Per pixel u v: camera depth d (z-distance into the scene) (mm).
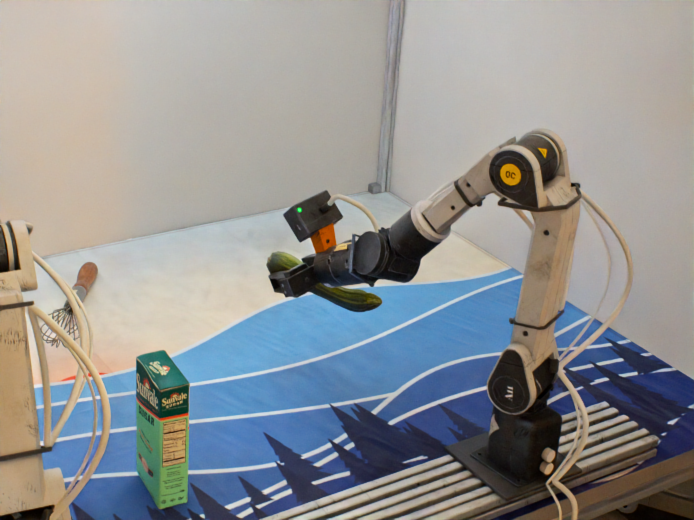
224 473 1678
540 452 1626
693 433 1834
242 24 2249
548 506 1660
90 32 2096
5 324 1241
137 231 2300
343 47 2389
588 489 1696
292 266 1833
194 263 2226
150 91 2201
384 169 2538
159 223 2319
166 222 2327
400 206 2505
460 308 2135
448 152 2379
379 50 2438
